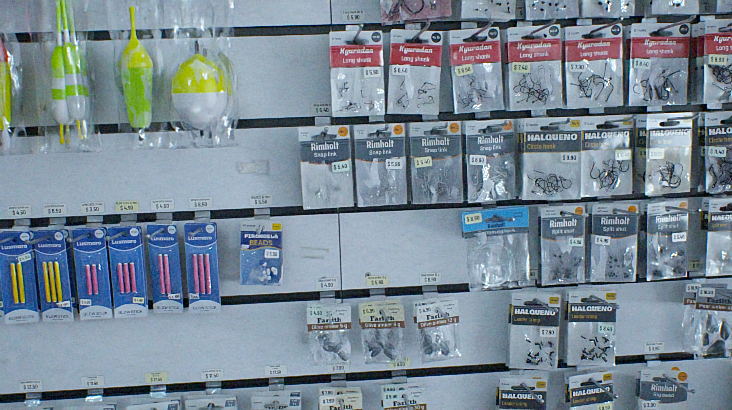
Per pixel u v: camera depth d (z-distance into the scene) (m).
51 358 1.017
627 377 1.088
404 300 1.046
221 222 1.011
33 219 1.003
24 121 0.972
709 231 1.035
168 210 1.003
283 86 0.993
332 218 1.022
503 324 1.062
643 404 1.064
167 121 0.987
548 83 0.981
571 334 1.047
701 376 1.098
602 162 1.011
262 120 1.010
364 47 0.963
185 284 1.018
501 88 0.991
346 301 1.039
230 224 1.012
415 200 1.003
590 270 1.051
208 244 0.983
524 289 1.056
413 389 1.016
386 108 1.007
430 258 1.041
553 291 1.049
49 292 0.972
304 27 0.998
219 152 0.998
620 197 1.065
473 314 1.057
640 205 1.042
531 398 1.045
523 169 1.008
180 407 1.025
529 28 0.977
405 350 1.056
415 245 1.037
